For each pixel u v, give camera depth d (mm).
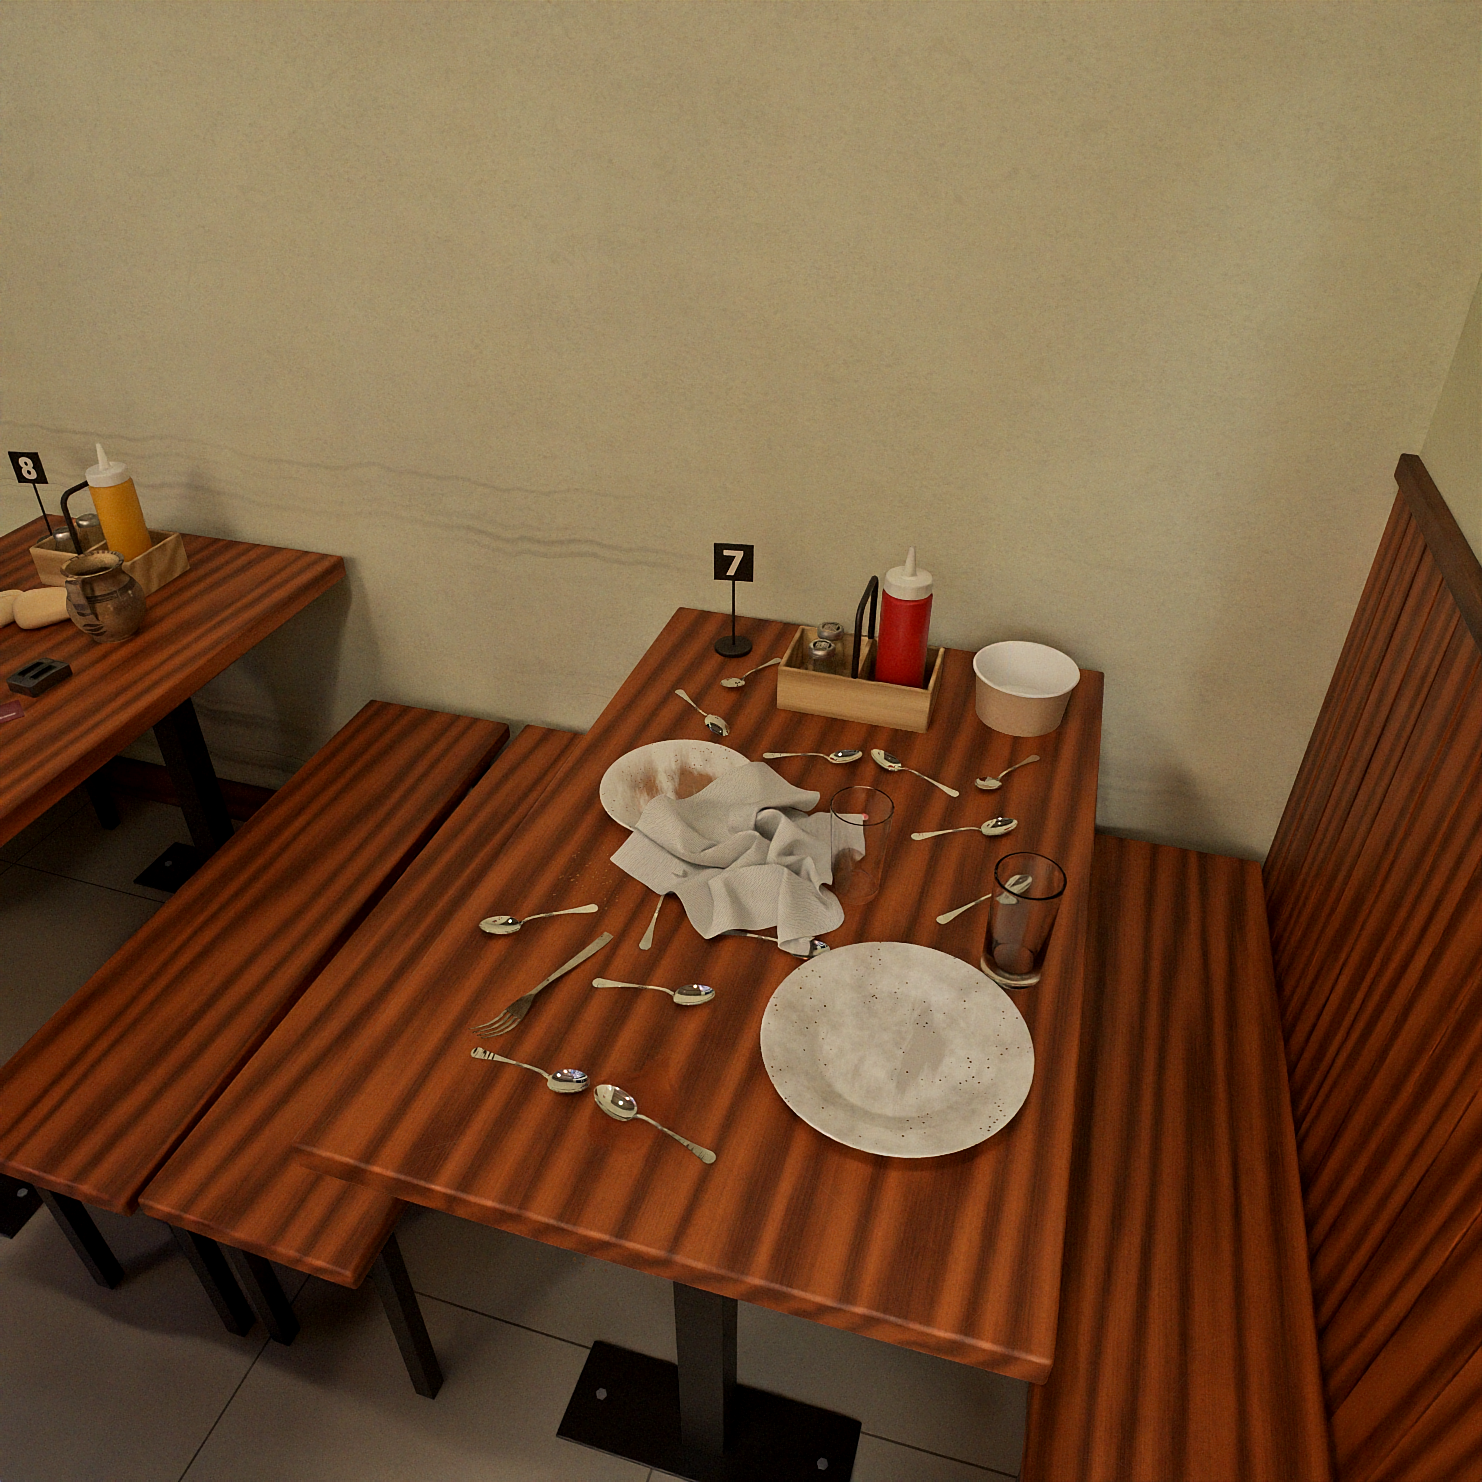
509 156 1575
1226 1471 1064
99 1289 1659
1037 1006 1172
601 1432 1504
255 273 1794
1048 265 1456
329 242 1727
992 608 1756
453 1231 1755
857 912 1286
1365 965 1292
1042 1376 881
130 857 2474
